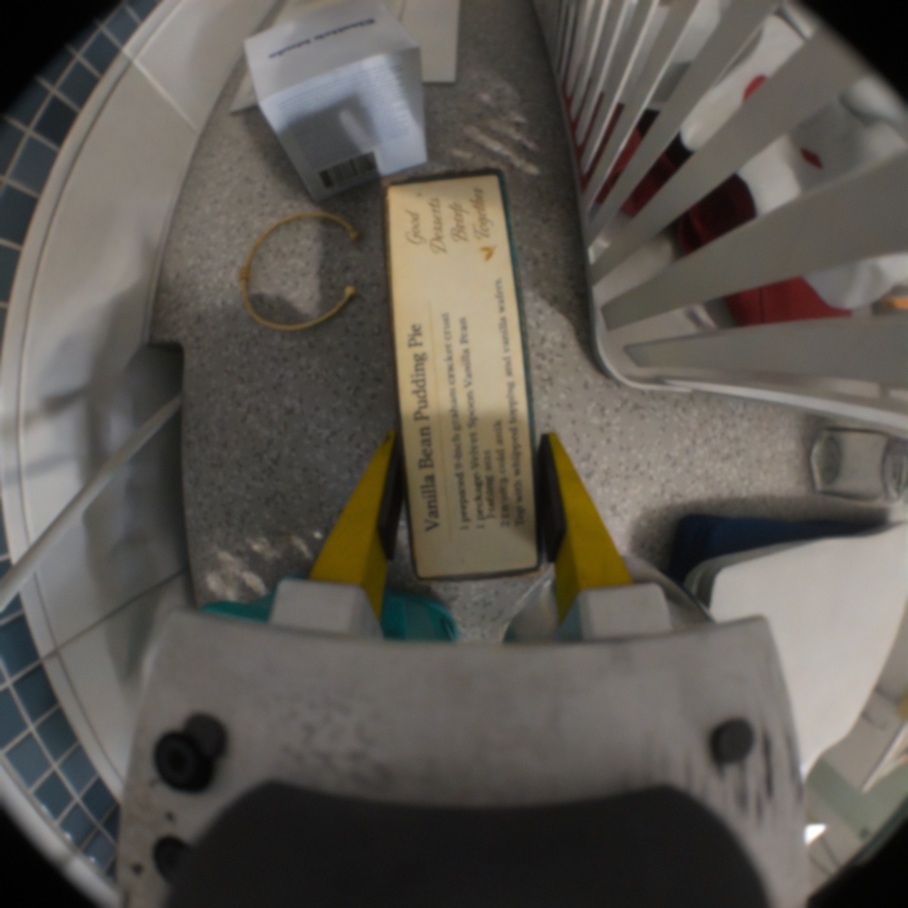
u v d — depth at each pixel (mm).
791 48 56
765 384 86
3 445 78
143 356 172
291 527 183
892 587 157
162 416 159
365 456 181
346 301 170
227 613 104
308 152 125
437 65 155
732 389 109
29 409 92
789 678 154
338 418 179
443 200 89
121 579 154
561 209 172
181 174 155
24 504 91
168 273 167
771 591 149
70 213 87
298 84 84
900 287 141
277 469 180
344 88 95
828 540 151
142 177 126
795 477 191
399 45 83
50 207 73
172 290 168
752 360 77
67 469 118
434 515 94
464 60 158
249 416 177
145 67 79
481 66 159
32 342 88
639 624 62
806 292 124
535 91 162
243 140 159
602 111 101
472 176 88
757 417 186
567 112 147
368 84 97
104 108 73
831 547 150
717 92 82
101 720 110
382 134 132
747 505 191
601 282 174
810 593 151
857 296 105
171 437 209
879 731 430
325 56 82
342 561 75
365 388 178
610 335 177
